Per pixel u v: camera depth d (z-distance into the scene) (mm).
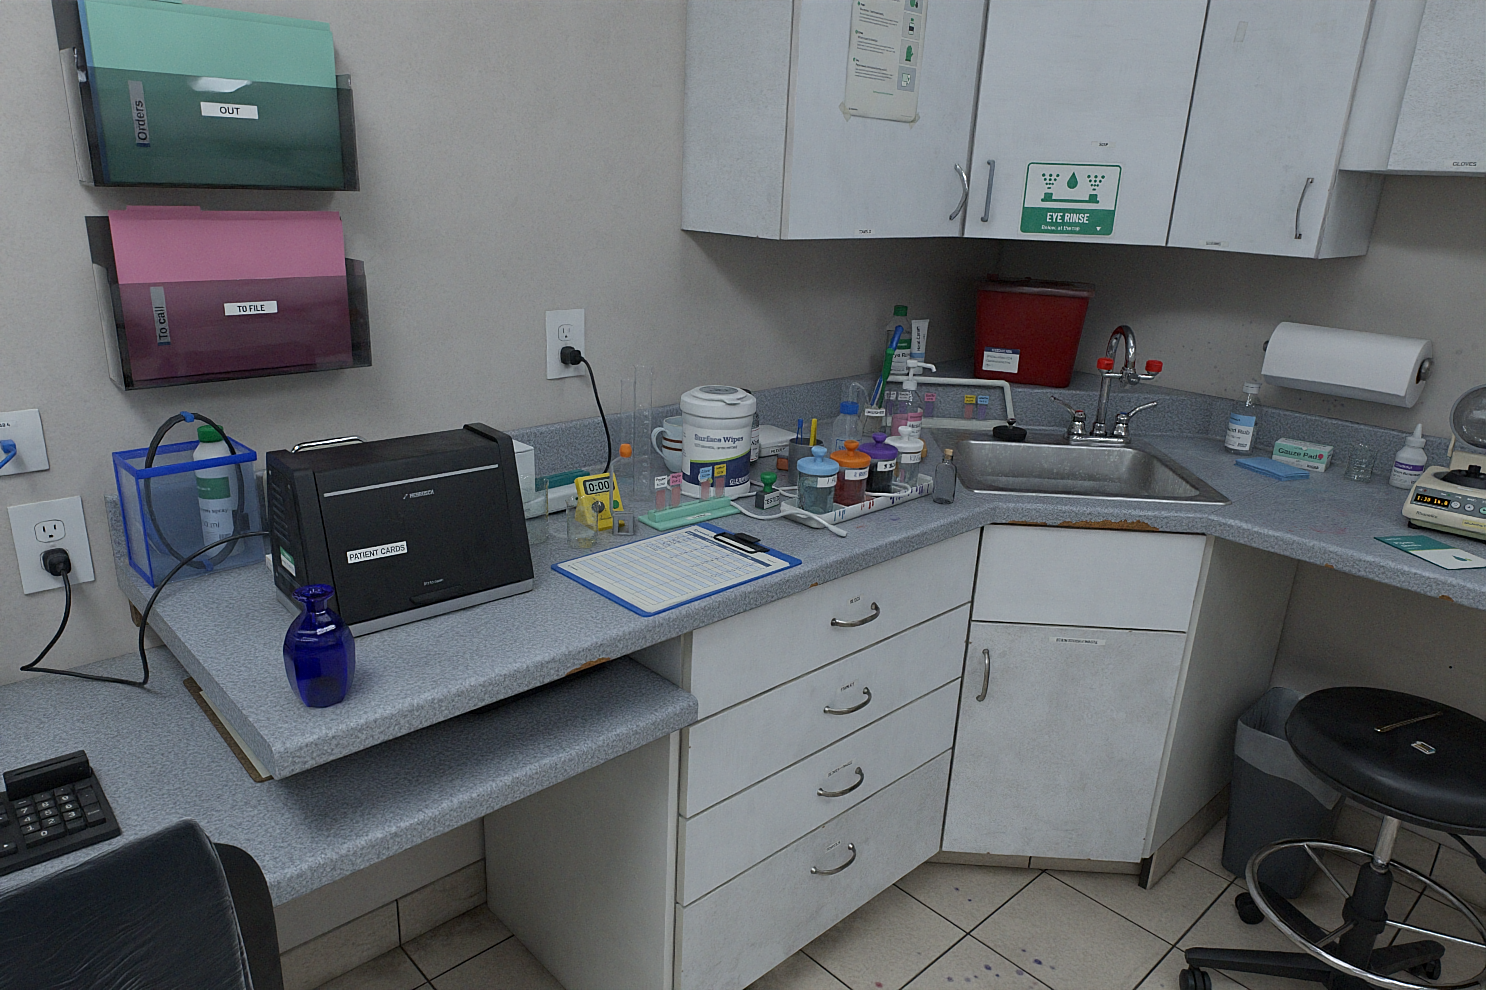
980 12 1993
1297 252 1942
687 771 1491
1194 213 2069
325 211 1481
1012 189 2097
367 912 1895
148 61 1278
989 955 2001
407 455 1278
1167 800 2127
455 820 1181
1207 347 2413
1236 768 2203
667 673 1475
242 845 1082
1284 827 2154
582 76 1751
